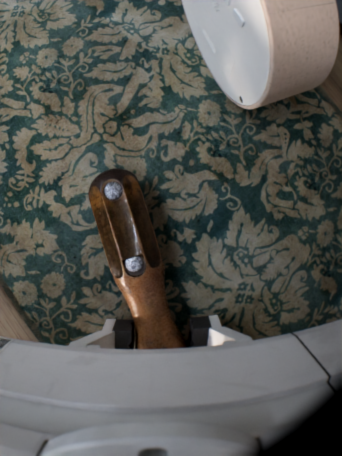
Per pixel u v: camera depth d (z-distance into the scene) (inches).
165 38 7.54
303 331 3.33
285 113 6.37
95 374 3.41
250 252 5.88
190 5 6.46
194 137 6.79
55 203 7.17
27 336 6.55
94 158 7.21
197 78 7.10
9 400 2.91
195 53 7.26
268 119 6.45
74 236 6.88
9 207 7.40
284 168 6.11
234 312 5.62
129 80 7.48
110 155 7.15
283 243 5.72
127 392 2.94
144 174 6.87
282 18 3.50
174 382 3.00
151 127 7.08
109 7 8.15
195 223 6.35
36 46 8.35
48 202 7.21
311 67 4.02
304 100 6.31
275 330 5.22
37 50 8.30
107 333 5.24
